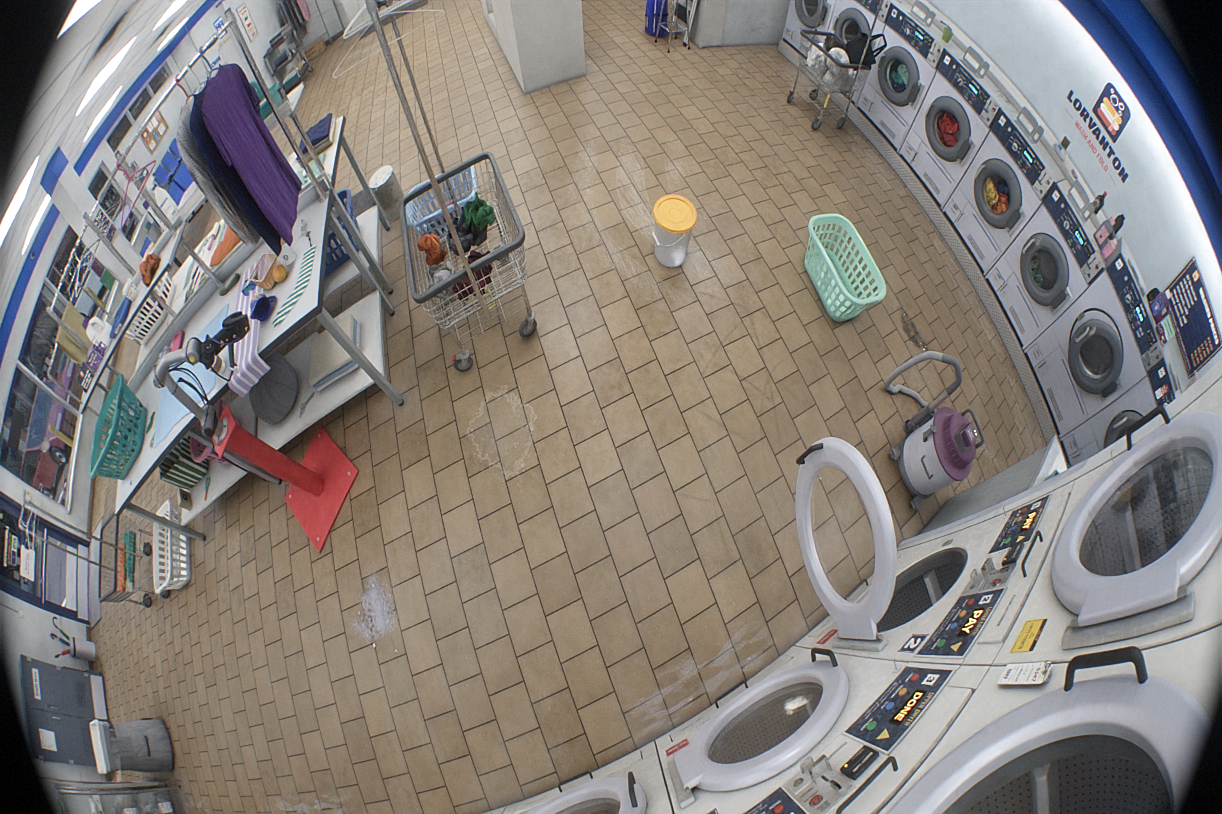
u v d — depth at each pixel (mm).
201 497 1595
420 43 3899
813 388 2068
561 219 2491
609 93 3056
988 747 326
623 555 1797
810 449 1330
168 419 1070
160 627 1437
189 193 1014
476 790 1419
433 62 3581
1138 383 847
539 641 1669
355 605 1689
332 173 1520
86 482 1582
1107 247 956
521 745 1506
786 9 3224
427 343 2192
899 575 1427
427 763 1448
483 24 3909
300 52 4492
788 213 2531
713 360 2125
